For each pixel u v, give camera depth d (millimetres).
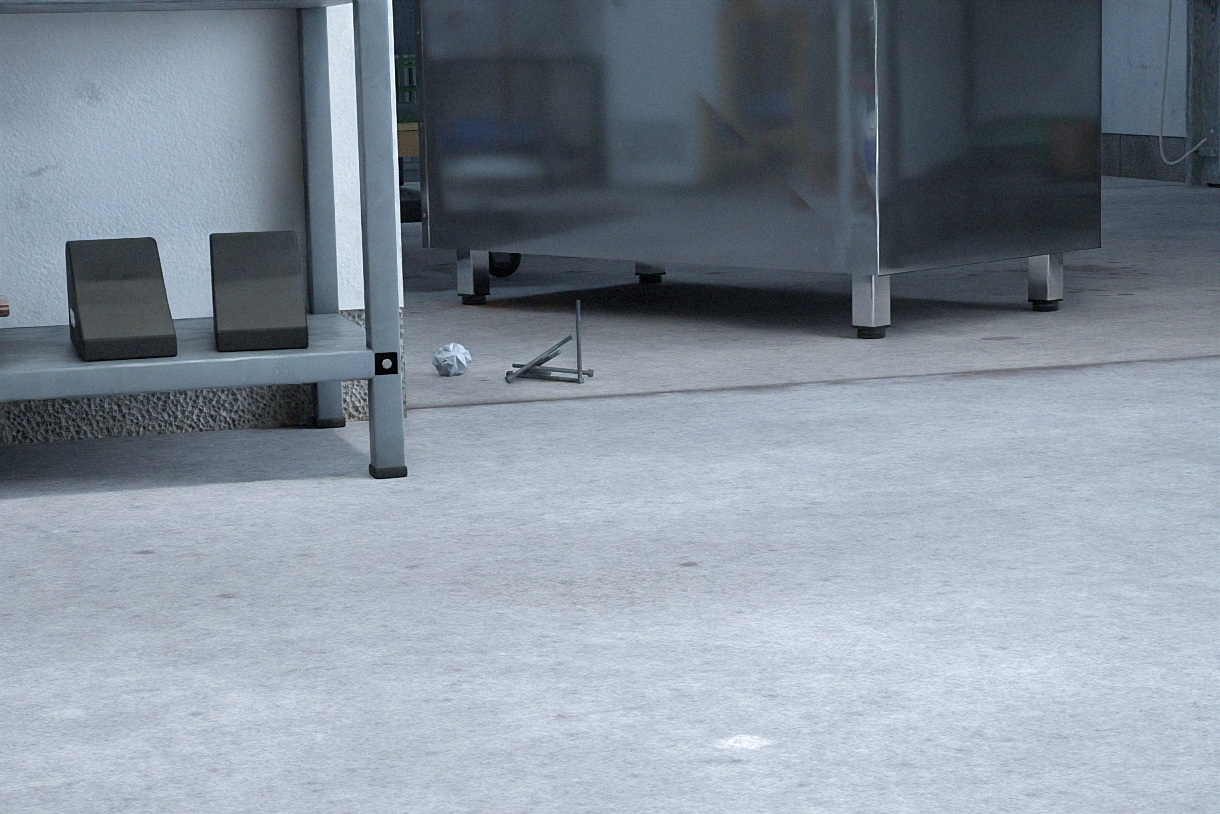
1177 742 1445
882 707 1537
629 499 2270
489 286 4073
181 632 1786
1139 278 4223
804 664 1649
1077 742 1450
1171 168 7000
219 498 2328
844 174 3398
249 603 1876
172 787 1406
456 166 3983
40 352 2435
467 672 1650
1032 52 3581
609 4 3688
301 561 2028
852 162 3385
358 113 2376
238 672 1666
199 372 2348
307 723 1534
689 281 4375
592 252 3778
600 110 3729
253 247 2520
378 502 2287
